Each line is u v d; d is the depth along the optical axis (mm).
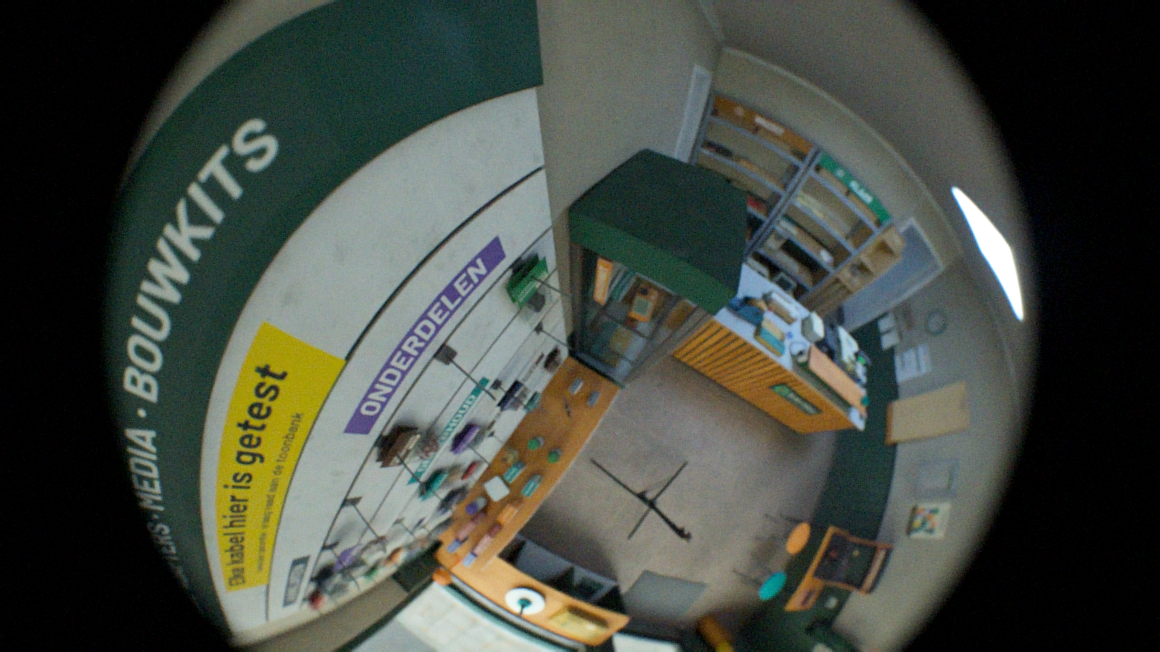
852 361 809
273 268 68
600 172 508
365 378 193
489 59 105
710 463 1558
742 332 1155
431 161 151
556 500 1513
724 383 1741
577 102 282
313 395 127
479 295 332
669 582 1013
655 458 1640
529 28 97
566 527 1392
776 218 1565
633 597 970
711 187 526
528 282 387
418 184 155
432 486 427
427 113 107
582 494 1534
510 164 235
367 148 88
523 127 210
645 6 157
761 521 1158
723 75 970
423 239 196
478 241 270
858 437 983
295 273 87
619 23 177
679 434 1716
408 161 132
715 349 1471
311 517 108
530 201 313
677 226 435
